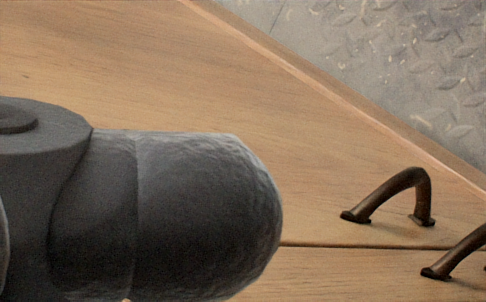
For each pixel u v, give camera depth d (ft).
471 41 4.151
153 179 0.352
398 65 4.304
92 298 0.360
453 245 2.833
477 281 2.652
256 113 3.259
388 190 2.680
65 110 0.375
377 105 3.931
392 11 4.339
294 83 3.805
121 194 0.349
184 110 2.981
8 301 0.349
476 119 4.111
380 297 2.292
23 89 2.584
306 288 2.170
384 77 4.331
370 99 4.354
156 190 0.351
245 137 2.998
